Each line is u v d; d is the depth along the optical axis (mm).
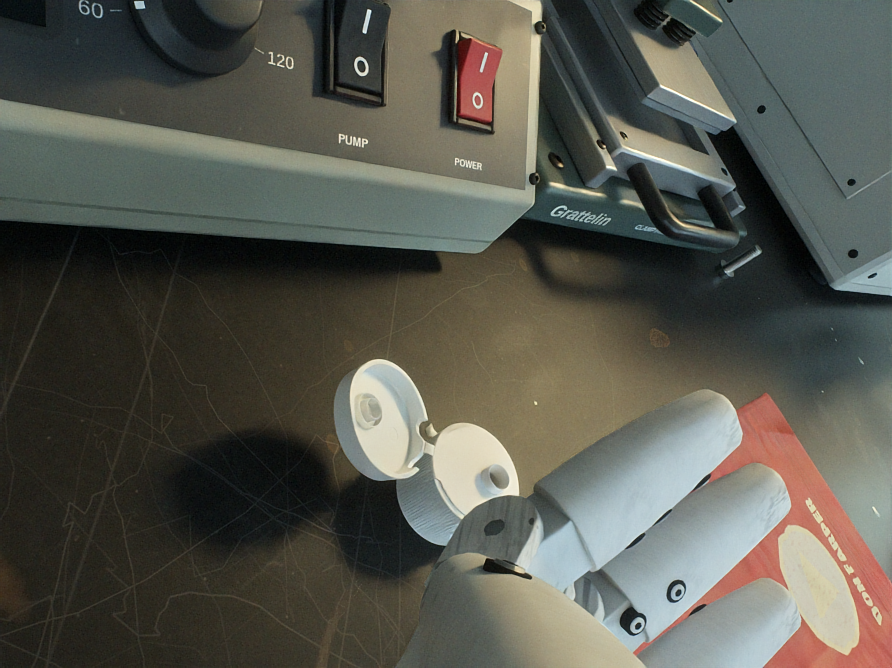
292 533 153
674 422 92
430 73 180
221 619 136
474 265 245
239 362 167
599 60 315
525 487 206
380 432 159
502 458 180
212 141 142
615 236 325
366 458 146
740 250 421
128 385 147
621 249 322
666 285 333
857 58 443
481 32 192
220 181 151
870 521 343
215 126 142
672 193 320
